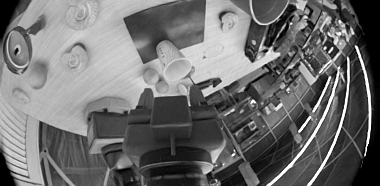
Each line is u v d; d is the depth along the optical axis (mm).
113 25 218
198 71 557
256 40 430
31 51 56
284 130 3413
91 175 1713
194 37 360
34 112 194
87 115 357
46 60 150
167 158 74
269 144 3357
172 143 79
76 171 952
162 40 319
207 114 119
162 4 230
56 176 807
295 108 3652
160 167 75
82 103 352
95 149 335
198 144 91
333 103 1573
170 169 76
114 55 289
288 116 3590
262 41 405
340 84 1597
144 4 212
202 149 88
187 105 98
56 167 418
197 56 463
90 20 163
